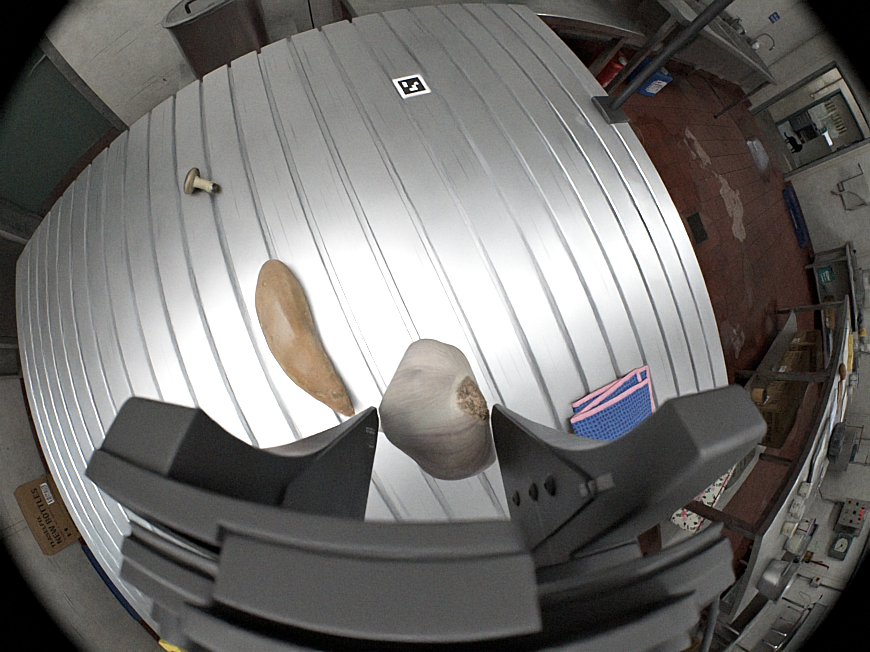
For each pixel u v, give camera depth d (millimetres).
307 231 346
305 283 343
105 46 269
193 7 381
